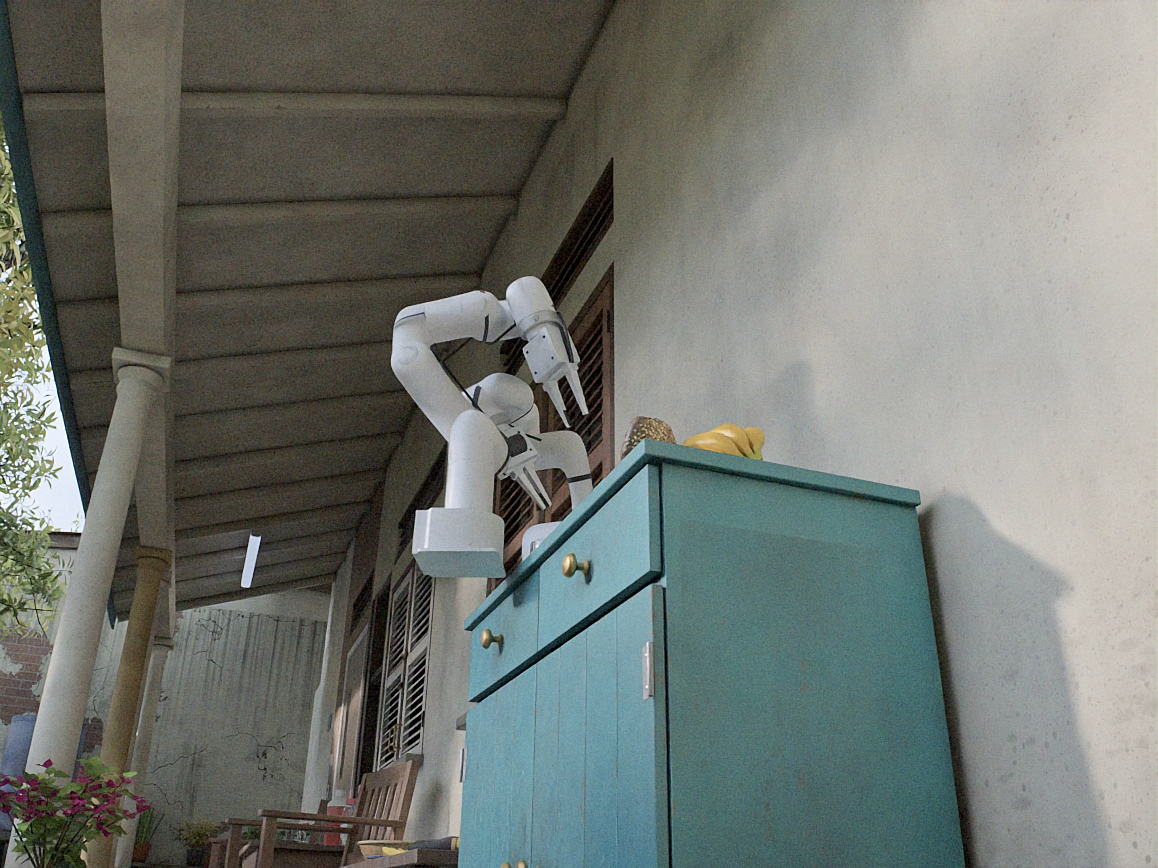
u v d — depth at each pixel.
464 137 3.683
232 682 8.536
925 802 1.103
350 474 6.535
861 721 1.118
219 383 4.856
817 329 1.662
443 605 4.139
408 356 1.746
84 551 3.356
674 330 2.263
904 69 1.534
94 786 2.607
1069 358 1.110
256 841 3.748
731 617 1.114
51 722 3.077
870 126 1.605
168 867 7.493
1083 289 1.106
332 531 7.560
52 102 2.833
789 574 1.170
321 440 5.895
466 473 1.614
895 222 1.493
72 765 3.089
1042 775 1.038
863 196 1.592
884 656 1.170
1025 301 1.195
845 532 1.229
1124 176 1.071
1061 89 1.188
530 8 3.165
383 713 5.132
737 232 2.030
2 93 2.667
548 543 1.445
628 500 1.206
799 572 1.176
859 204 1.600
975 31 1.373
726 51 2.252
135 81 2.478
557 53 3.406
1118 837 0.930
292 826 3.662
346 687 6.820
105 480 3.484
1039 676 1.070
